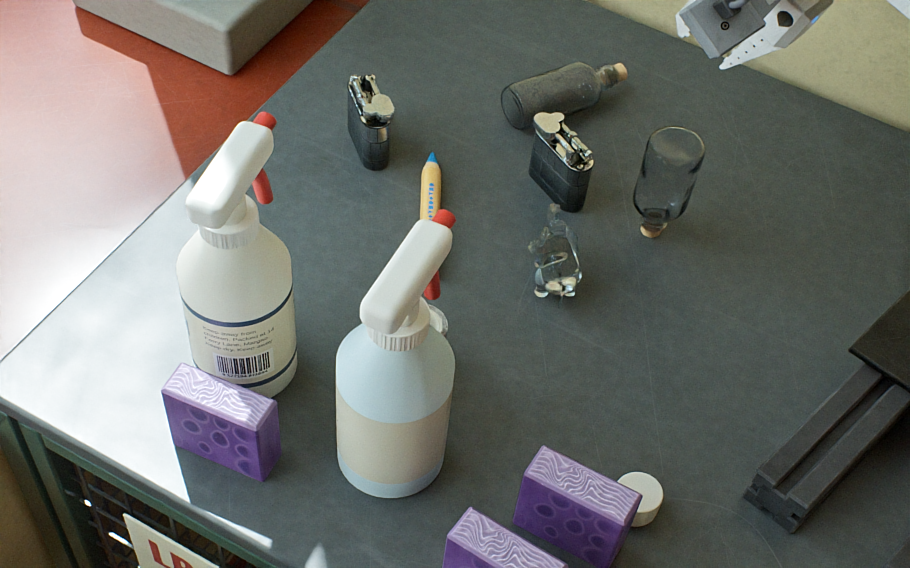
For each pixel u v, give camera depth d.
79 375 0.897
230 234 0.759
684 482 0.874
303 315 0.937
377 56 1.097
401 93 1.073
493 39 1.117
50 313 0.926
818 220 1.017
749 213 1.017
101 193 1.044
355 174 1.018
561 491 0.786
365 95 0.986
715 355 0.936
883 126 1.081
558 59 1.107
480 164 1.032
